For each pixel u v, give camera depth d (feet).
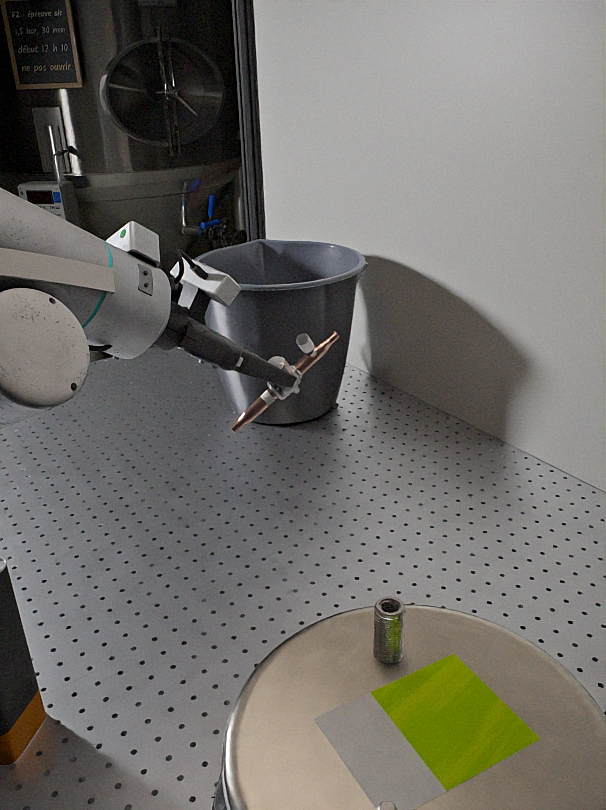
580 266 3.227
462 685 1.381
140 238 2.261
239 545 3.159
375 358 4.720
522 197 3.393
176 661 2.556
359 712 1.332
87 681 2.485
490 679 1.393
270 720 1.323
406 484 3.566
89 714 2.358
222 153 9.122
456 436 3.999
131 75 8.461
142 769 2.168
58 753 2.227
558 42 3.028
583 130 3.039
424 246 4.046
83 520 3.373
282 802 1.175
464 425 4.115
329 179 4.626
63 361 1.905
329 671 1.424
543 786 1.186
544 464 3.696
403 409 4.328
